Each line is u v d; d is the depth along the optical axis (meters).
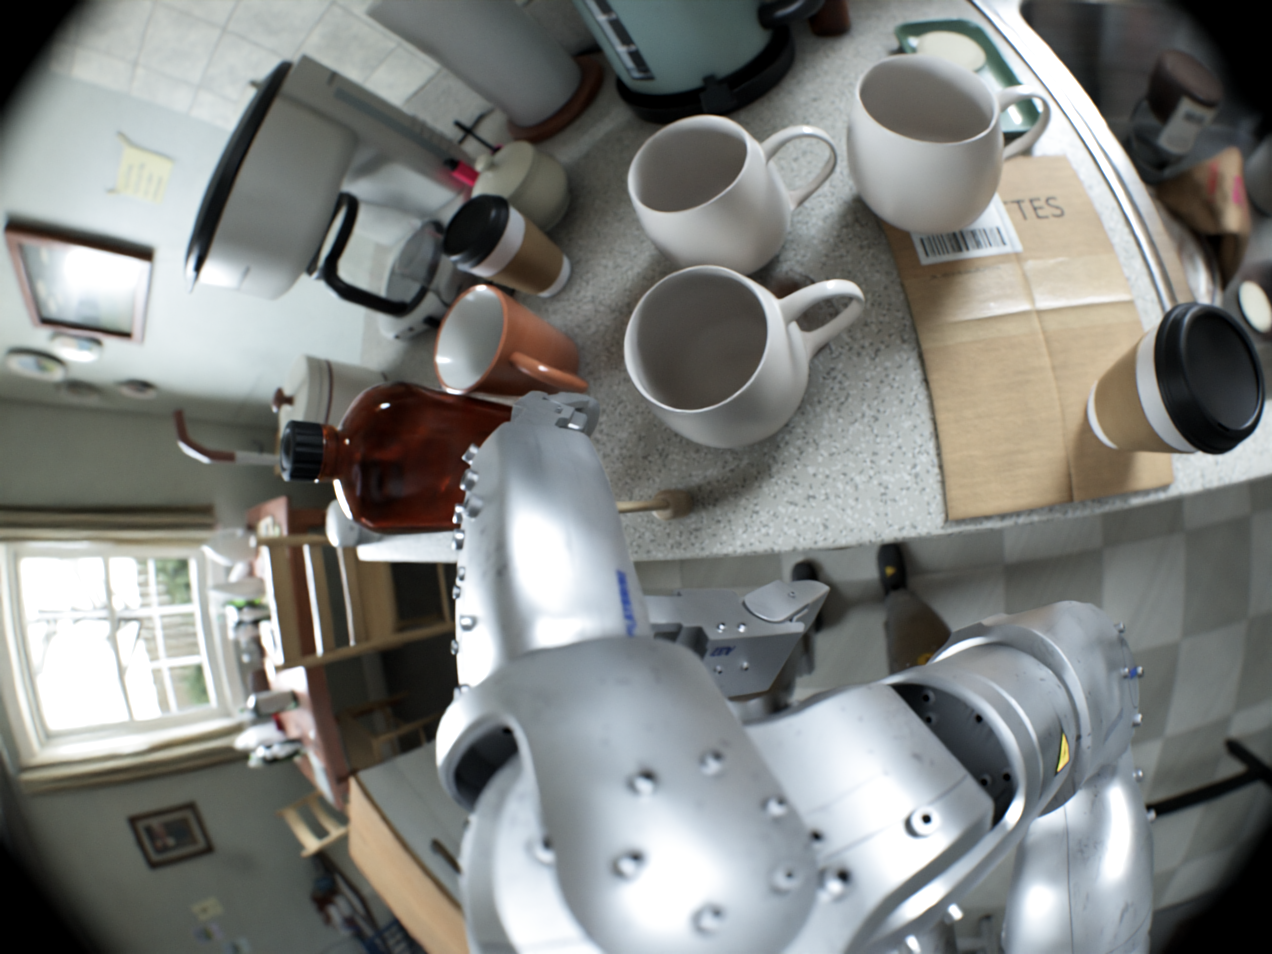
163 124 0.251
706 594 0.122
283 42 0.245
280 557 0.951
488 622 0.078
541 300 0.376
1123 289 0.144
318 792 1.395
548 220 0.354
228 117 0.306
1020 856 0.085
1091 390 0.159
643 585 1.330
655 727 0.053
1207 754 0.347
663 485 0.307
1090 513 0.165
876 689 0.073
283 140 0.219
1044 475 0.179
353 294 0.335
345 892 1.228
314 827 1.471
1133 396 0.109
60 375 0.606
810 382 0.258
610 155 0.347
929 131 0.188
